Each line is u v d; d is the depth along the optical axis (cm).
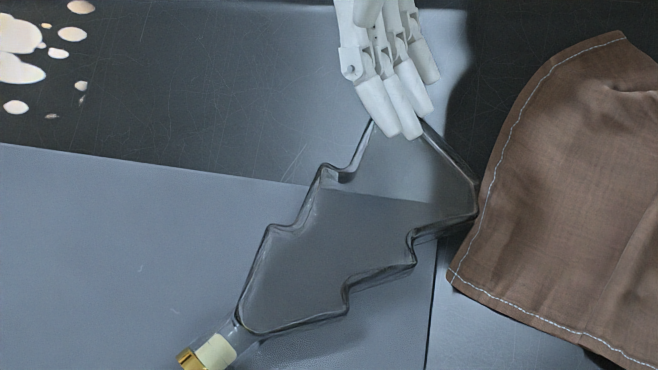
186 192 55.9
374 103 44.3
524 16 59.7
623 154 56.9
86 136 57.2
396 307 54.1
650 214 53.2
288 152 57.1
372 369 53.1
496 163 56.5
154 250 54.9
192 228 55.3
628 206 56.0
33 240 55.0
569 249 55.4
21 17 59.4
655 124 56.8
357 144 57.2
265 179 56.6
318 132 57.4
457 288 54.2
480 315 54.4
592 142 56.6
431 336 54.1
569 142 56.5
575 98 56.7
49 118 57.5
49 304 54.0
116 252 54.9
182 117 57.6
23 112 57.6
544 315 54.3
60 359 53.1
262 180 56.2
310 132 57.4
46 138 57.2
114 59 58.6
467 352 53.8
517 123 57.5
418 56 49.0
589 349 53.6
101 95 58.0
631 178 56.5
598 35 58.9
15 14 59.4
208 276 54.5
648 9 59.9
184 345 53.4
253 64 58.6
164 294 54.2
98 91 58.0
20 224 55.3
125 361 53.1
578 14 59.8
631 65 58.4
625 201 56.1
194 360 50.2
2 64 58.4
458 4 59.9
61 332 53.6
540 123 57.6
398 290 54.4
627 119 56.4
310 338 53.6
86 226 55.3
